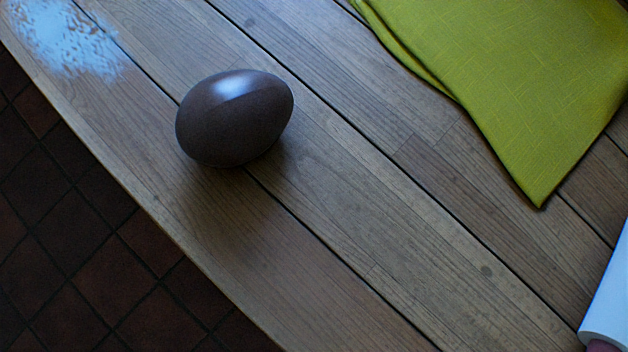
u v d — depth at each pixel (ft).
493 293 1.215
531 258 1.240
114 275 4.135
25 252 4.153
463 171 1.295
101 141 1.292
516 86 1.347
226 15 1.398
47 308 4.035
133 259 4.176
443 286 1.218
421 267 1.229
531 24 1.405
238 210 1.255
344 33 1.389
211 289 4.134
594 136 1.322
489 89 1.338
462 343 1.183
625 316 1.041
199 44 1.370
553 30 1.403
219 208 1.255
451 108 1.339
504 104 1.328
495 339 1.186
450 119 1.331
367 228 1.251
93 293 4.088
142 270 4.155
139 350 3.981
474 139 1.318
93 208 4.278
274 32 1.384
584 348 1.179
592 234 1.259
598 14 1.417
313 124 1.317
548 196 1.273
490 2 1.418
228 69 1.352
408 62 1.361
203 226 1.242
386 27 1.388
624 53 1.366
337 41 1.381
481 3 1.416
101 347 3.972
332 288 1.212
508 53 1.374
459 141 1.316
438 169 1.294
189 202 1.257
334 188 1.275
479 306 1.207
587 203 1.281
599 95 1.331
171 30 1.381
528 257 1.240
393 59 1.372
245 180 1.275
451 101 1.344
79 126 1.302
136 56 1.358
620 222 1.269
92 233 4.221
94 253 4.177
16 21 1.388
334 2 1.416
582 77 1.363
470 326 1.194
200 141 1.127
